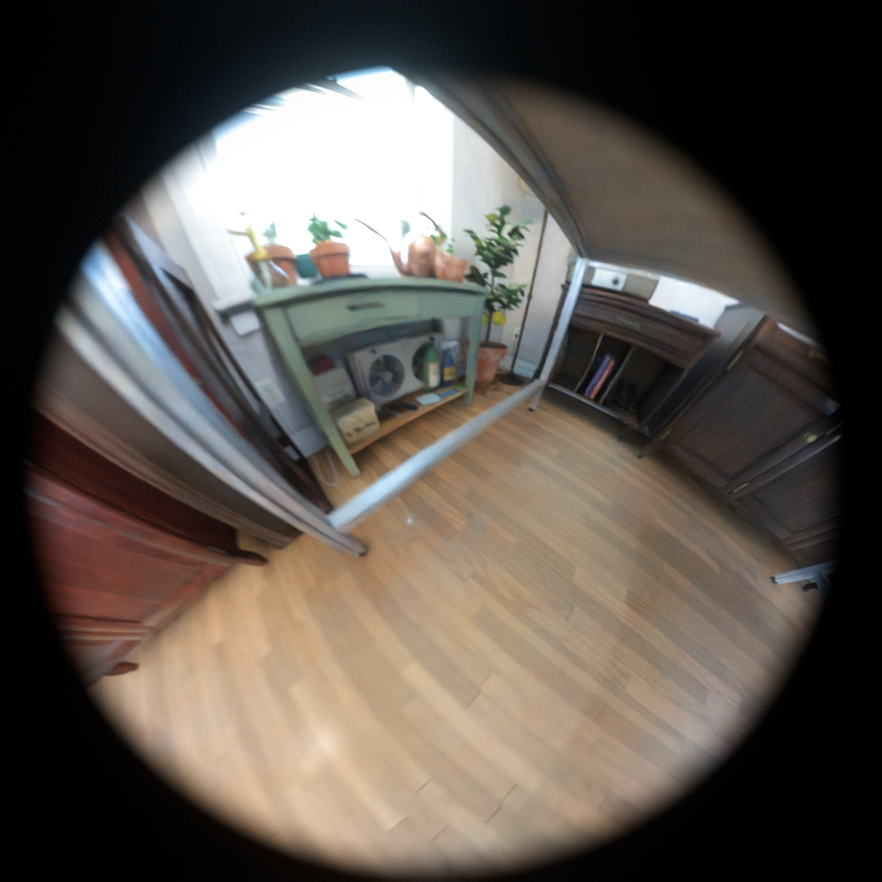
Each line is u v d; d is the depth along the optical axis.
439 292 0.439
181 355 0.140
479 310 0.590
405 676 0.290
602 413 1.040
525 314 0.902
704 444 0.423
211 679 0.196
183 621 0.266
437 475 0.679
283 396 0.556
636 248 0.220
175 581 0.197
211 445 0.114
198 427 0.095
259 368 0.438
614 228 0.186
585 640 0.304
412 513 0.577
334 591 0.413
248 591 0.378
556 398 1.137
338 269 0.316
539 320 1.031
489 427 0.876
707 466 0.438
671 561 0.383
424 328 0.819
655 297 0.462
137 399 0.050
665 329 0.382
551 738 0.173
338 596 0.406
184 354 0.143
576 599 0.377
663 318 0.364
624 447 0.794
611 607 0.343
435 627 0.365
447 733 0.206
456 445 0.504
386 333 0.704
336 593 0.410
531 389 0.724
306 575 0.434
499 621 0.367
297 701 0.223
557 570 0.438
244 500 0.351
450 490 0.634
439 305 0.473
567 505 0.576
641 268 0.267
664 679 0.182
